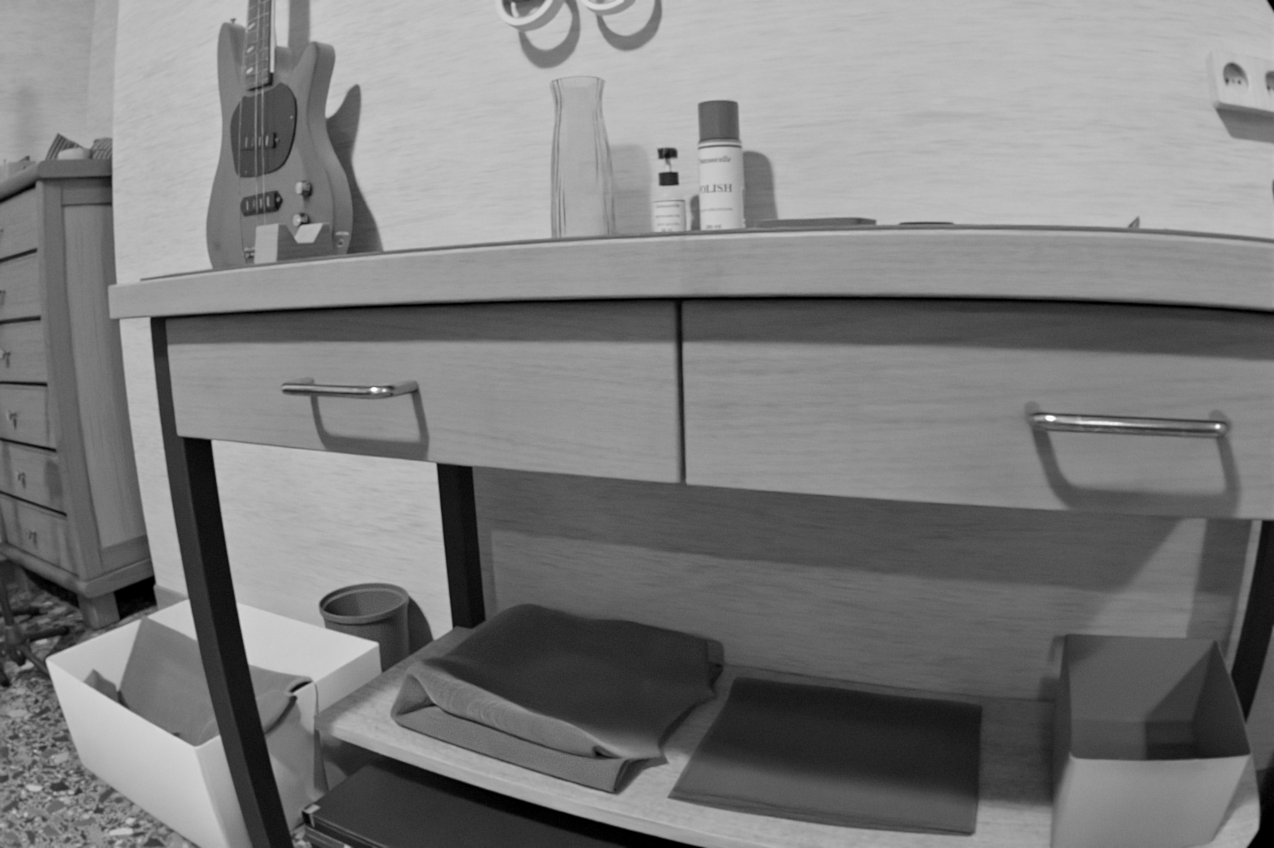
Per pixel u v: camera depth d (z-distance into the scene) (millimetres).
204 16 1408
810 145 977
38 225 1485
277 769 1016
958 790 756
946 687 1013
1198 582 844
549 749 861
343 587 1380
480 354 579
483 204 1194
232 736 834
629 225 1100
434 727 924
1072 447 420
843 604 1059
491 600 1316
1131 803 595
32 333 1577
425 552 1360
